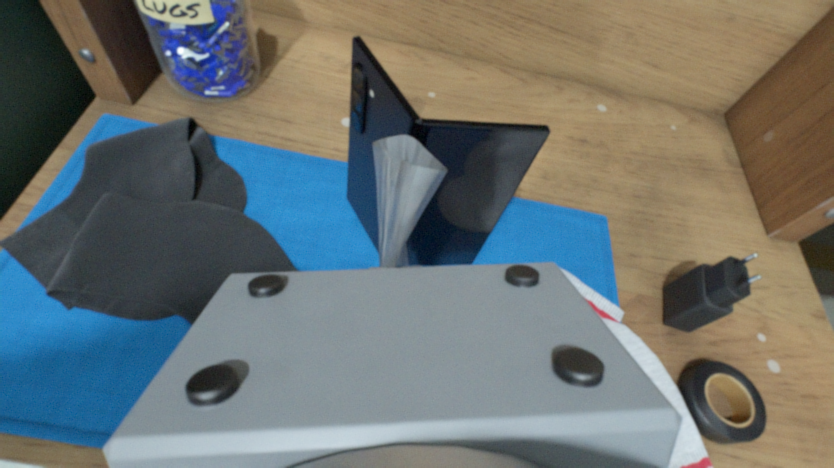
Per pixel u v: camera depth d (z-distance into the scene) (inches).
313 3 18.77
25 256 12.04
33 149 14.62
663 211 16.99
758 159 18.26
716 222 17.13
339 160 15.78
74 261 11.65
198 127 15.23
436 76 19.03
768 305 15.44
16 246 12.12
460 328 2.54
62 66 15.14
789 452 12.80
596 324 2.56
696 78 19.41
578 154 17.89
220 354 2.35
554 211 16.04
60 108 15.41
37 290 11.77
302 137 16.06
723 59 18.51
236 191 14.24
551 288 2.96
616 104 19.99
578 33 18.37
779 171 17.15
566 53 19.21
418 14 18.57
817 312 15.62
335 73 18.12
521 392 2.05
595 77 20.03
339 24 19.45
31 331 11.24
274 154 15.37
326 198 14.76
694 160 18.83
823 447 13.04
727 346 14.32
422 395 2.04
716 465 12.27
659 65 19.12
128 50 14.71
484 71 19.73
